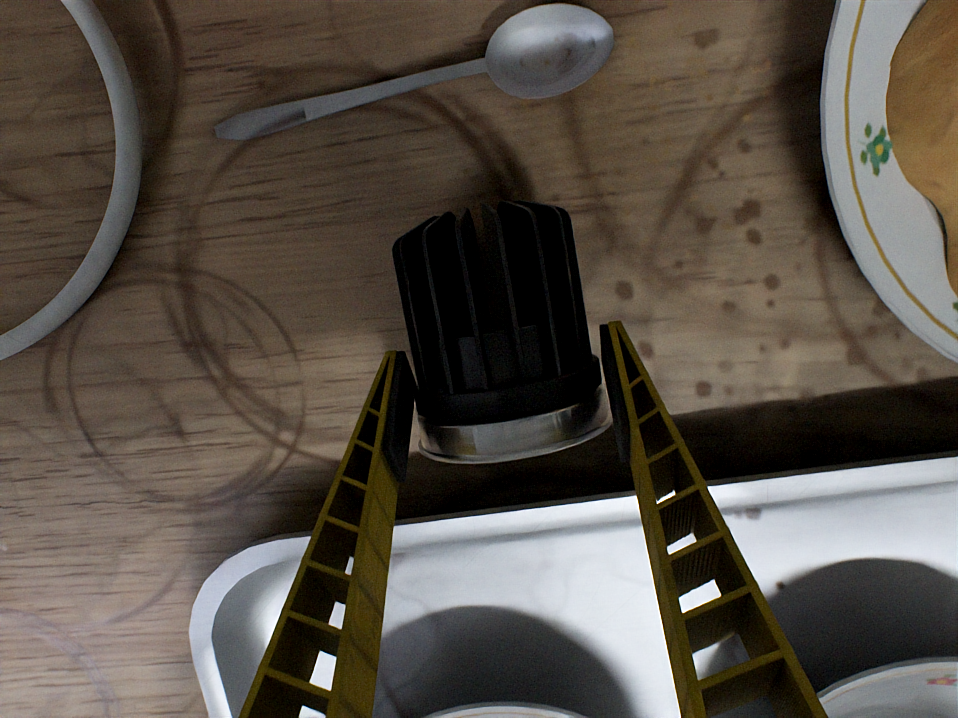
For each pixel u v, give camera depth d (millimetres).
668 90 161
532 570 194
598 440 185
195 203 176
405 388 150
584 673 202
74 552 204
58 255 181
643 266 172
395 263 147
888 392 177
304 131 169
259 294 181
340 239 176
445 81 164
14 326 187
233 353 185
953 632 191
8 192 178
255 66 166
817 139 162
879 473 162
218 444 192
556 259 138
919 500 182
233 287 181
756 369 177
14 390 192
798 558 188
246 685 198
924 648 193
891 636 192
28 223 180
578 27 157
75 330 186
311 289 179
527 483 189
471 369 137
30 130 174
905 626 191
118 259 181
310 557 115
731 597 93
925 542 185
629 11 158
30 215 179
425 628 201
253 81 167
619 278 174
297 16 163
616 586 194
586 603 196
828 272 170
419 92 163
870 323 172
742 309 174
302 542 176
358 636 106
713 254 171
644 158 166
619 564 192
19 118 173
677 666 94
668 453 115
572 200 170
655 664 200
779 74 159
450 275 138
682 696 92
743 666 86
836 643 194
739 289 172
